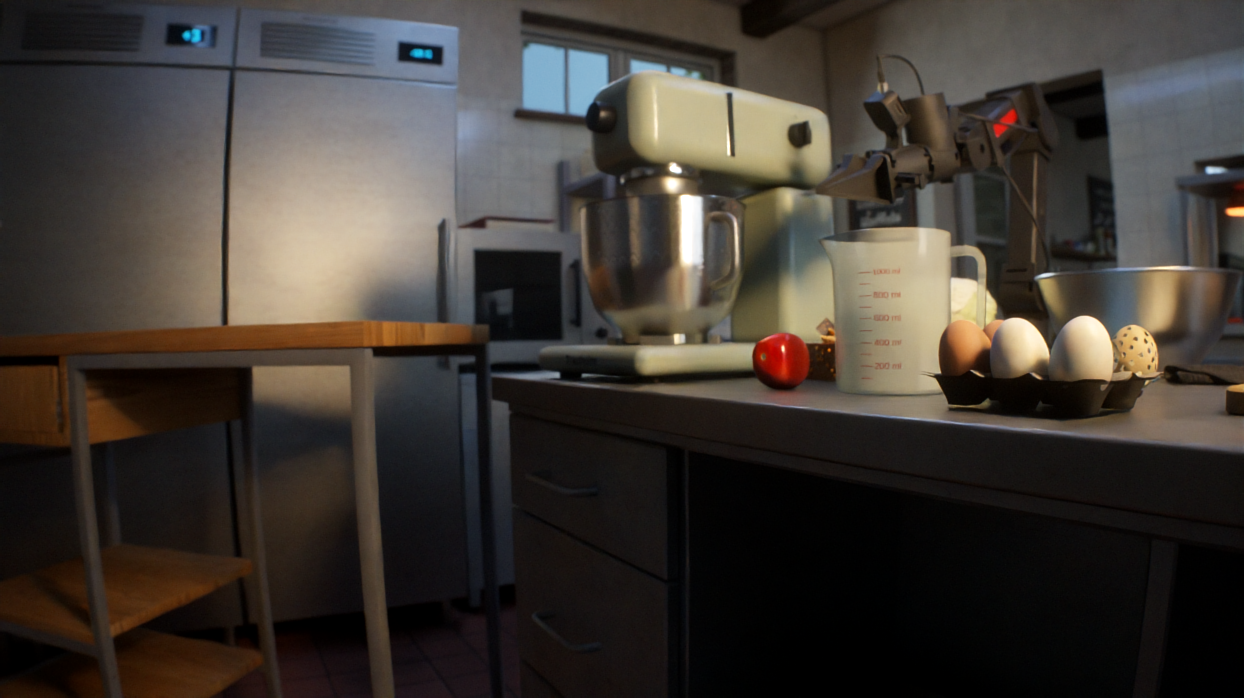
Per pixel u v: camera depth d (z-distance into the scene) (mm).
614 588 900
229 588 2022
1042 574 770
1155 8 2415
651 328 1001
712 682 820
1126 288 735
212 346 1010
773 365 752
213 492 2004
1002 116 1013
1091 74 2755
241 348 1001
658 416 764
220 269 2006
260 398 2069
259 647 2175
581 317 2748
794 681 881
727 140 1027
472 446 2519
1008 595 809
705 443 728
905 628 948
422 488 2308
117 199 1855
